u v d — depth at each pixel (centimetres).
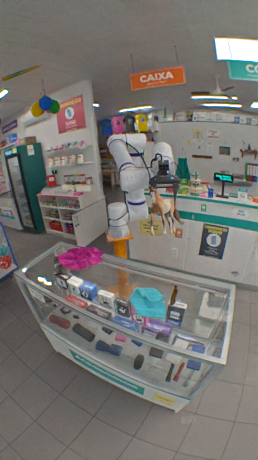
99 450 67.1
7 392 105.4
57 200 329.0
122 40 127.6
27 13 60.7
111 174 652.2
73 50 140.2
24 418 86.1
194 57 155.2
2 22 60.7
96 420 90.3
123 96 373.1
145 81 175.4
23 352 146.9
